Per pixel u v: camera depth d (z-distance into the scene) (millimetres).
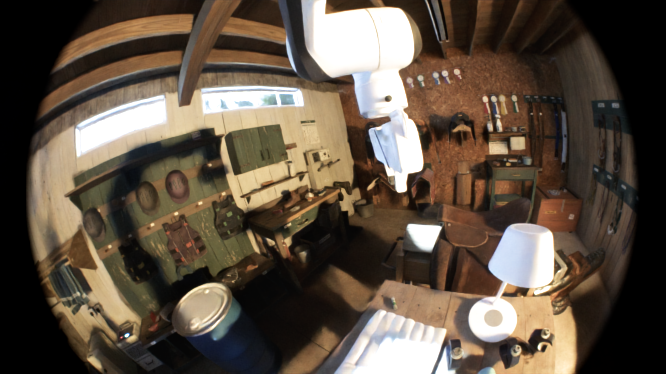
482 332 281
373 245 2243
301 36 117
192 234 1167
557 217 912
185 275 1144
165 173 1062
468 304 415
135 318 603
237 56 1142
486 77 1435
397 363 315
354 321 1205
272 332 1178
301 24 99
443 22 780
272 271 1613
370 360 347
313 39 126
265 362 736
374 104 250
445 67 1749
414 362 298
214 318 610
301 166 2330
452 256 597
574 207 687
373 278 1664
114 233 643
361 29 139
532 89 1013
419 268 764
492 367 163
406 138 207
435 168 2434
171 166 1103
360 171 3321
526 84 1052
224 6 362
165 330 644
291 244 2194
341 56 165
